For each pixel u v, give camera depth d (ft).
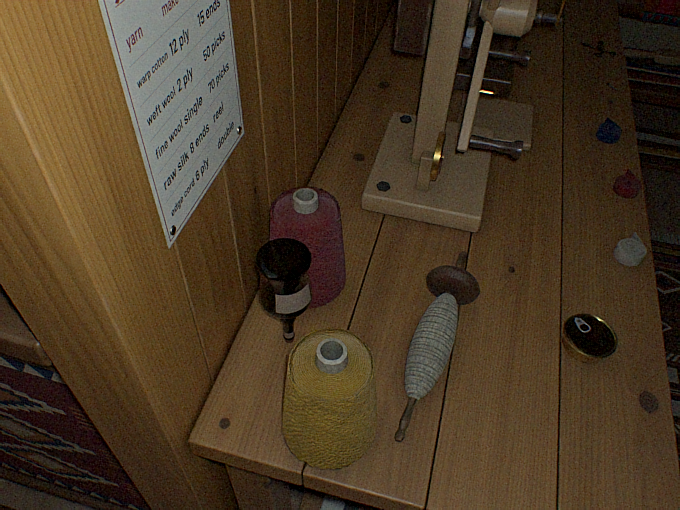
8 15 0.915
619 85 3.932
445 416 2.239
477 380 2.351
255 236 2.459
